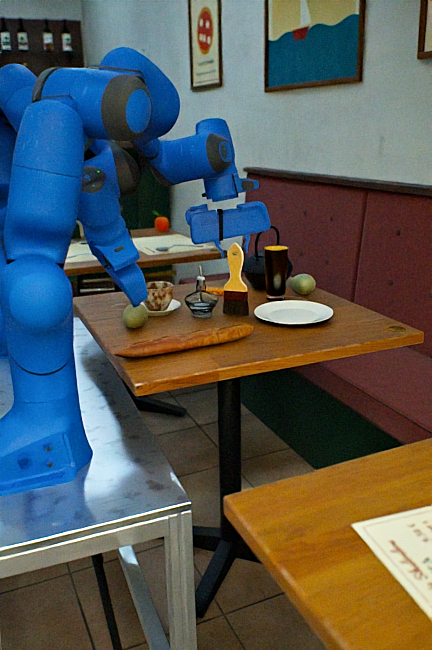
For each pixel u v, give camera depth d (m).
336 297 1.724
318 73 2.612
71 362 1.079
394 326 1.465
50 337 1.003
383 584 0.653
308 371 2.101
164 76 1.134
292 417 2.367
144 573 1.765
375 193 2.282
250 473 2.250
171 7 3.998
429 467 0.870
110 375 1.534
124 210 4.397
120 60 1.061
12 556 0.924
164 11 4.120
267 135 3.095
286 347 1.343
